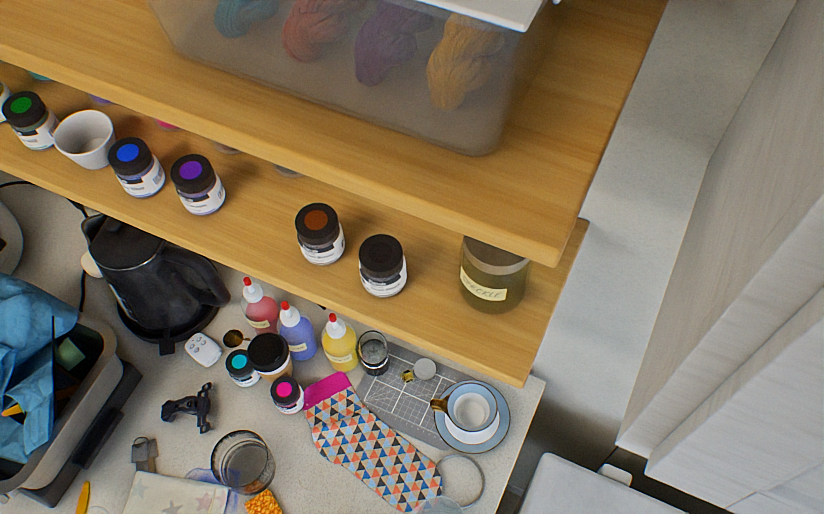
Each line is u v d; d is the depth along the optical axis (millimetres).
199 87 470
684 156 648
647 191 709
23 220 1351
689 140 630
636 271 832
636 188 712
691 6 522
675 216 722
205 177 762
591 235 812
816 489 403
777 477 397
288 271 767
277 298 1257
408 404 1154
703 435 394
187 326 1212
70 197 837
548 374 1193
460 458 1112
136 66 481
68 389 1024
